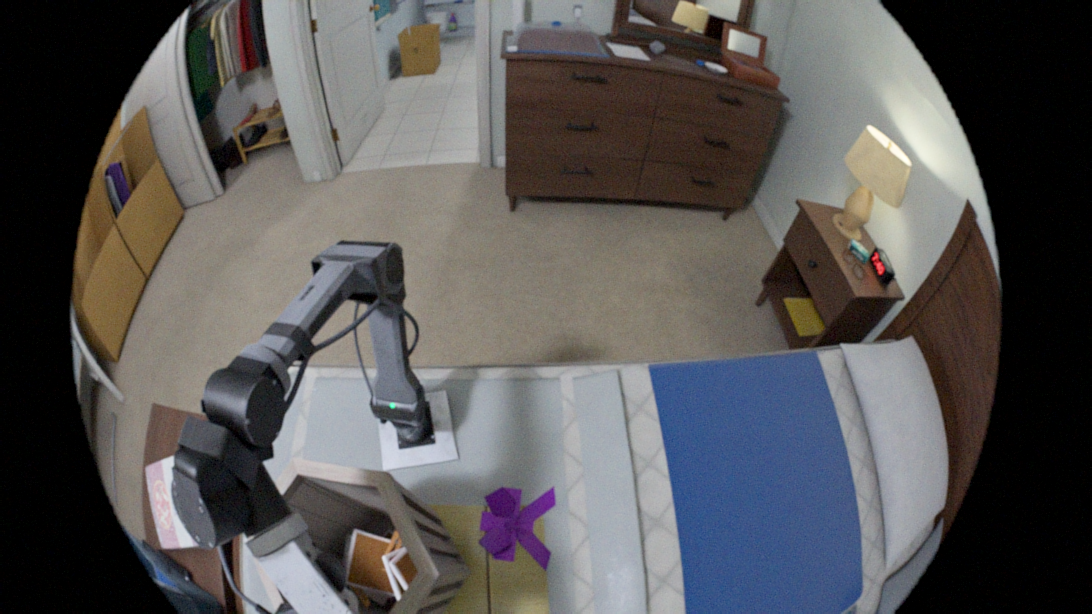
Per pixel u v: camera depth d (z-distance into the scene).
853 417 0.799
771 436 0.776
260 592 0.502
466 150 2.332
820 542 0.608
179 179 1.841
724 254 1.889
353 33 1.876
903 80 0.699
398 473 0.715
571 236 1.891
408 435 0.699
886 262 0.988
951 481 0.530
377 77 2.468
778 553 0.610
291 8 1.188
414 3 3.520
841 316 1.094
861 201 1.032
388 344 0.575
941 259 0.736
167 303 1.544
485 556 0.629
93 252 1.099
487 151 2.119
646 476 0.734
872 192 0.910
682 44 1.591
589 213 2.001
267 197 2.071
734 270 1.826
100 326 1.043
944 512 0.490
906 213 0.961
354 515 0.572
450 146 2.362
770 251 1.939
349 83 2.027
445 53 3.682
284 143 2.502
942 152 0.625
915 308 0.904
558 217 1.969
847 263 1.054
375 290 0.443
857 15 0.763
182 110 1.422
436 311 1.599
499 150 2.135
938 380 0.762
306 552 0.232
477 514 0.677
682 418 0.805
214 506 0.175
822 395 0.837
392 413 0.627
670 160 1.697
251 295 1.606
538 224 1.931
